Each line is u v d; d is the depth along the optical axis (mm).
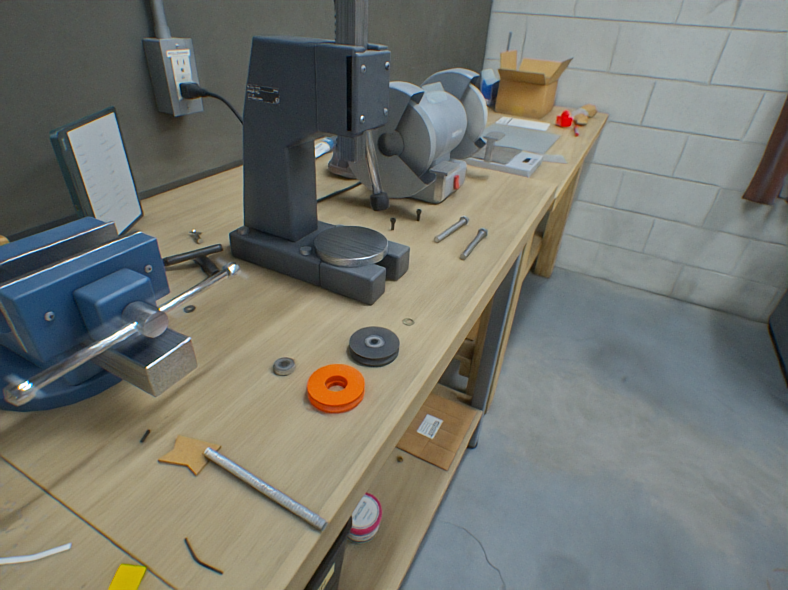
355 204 851
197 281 597
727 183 2011
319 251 581
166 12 758
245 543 317
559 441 1524
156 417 405
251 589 292
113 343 324
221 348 488
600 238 2384
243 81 947
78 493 340
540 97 1835
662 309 2258
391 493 1124
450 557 1181
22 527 317
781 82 1775
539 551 1208
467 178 1018
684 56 1875
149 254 388
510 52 1940
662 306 2281
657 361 1911
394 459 1209
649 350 1971
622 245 2348
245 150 581
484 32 2134
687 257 2228
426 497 1121
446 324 549
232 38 891
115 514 328
